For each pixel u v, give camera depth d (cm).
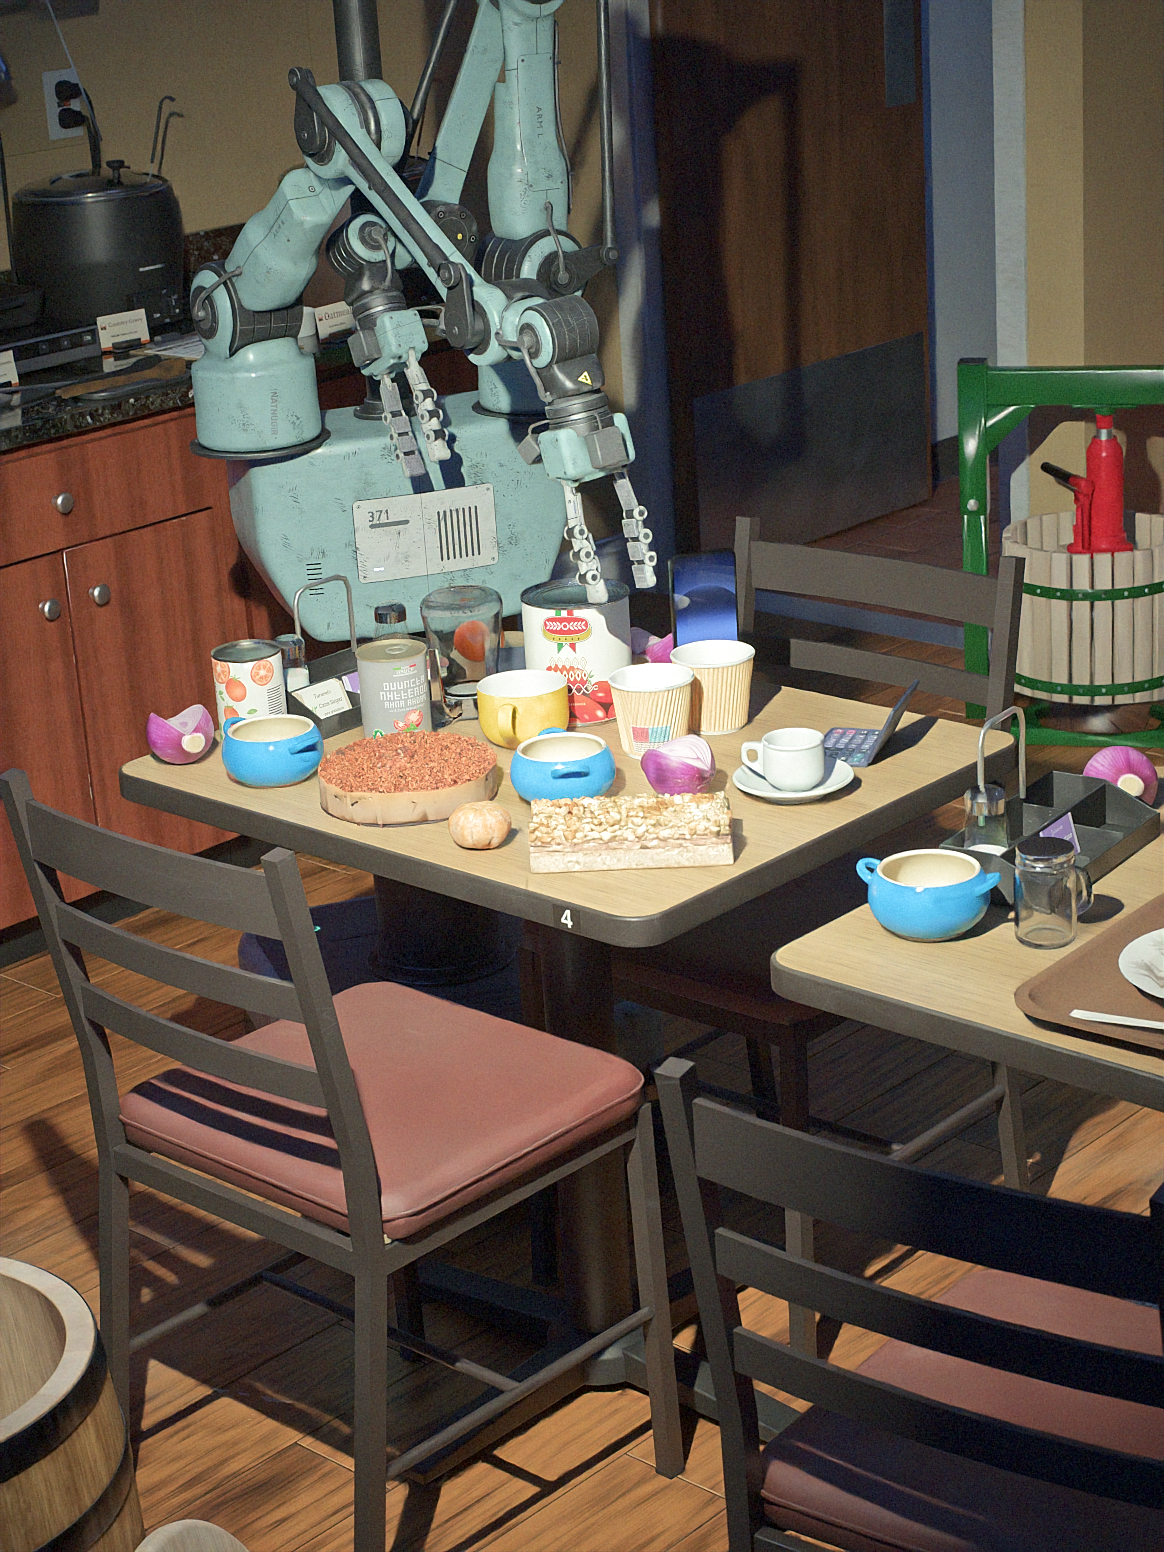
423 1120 277.9
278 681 303.9
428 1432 314.0
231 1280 348.8
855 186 643.5
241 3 520.4
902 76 648.6
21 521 423.3
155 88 509.6
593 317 287.7
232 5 519.0
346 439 343.6
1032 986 231.2
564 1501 299.8
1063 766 505.4
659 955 314.5
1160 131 540.6
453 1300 335.6
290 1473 307.9
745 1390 213.8
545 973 305.8
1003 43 526.1
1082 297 531.8
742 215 616.5
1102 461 509.3
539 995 331.1
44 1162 382.2
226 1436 315.7
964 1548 207.9
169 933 456.6
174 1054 270.2
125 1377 294.7
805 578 342.5
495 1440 311.6
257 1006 257.0
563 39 583.1
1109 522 512.9
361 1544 270.0
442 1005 303.8
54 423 420.9
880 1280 339.3
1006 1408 223.9
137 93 506.9
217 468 451.7
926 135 678.7
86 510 431.8
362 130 307.2
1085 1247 184.1
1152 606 510.9
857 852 338.7
